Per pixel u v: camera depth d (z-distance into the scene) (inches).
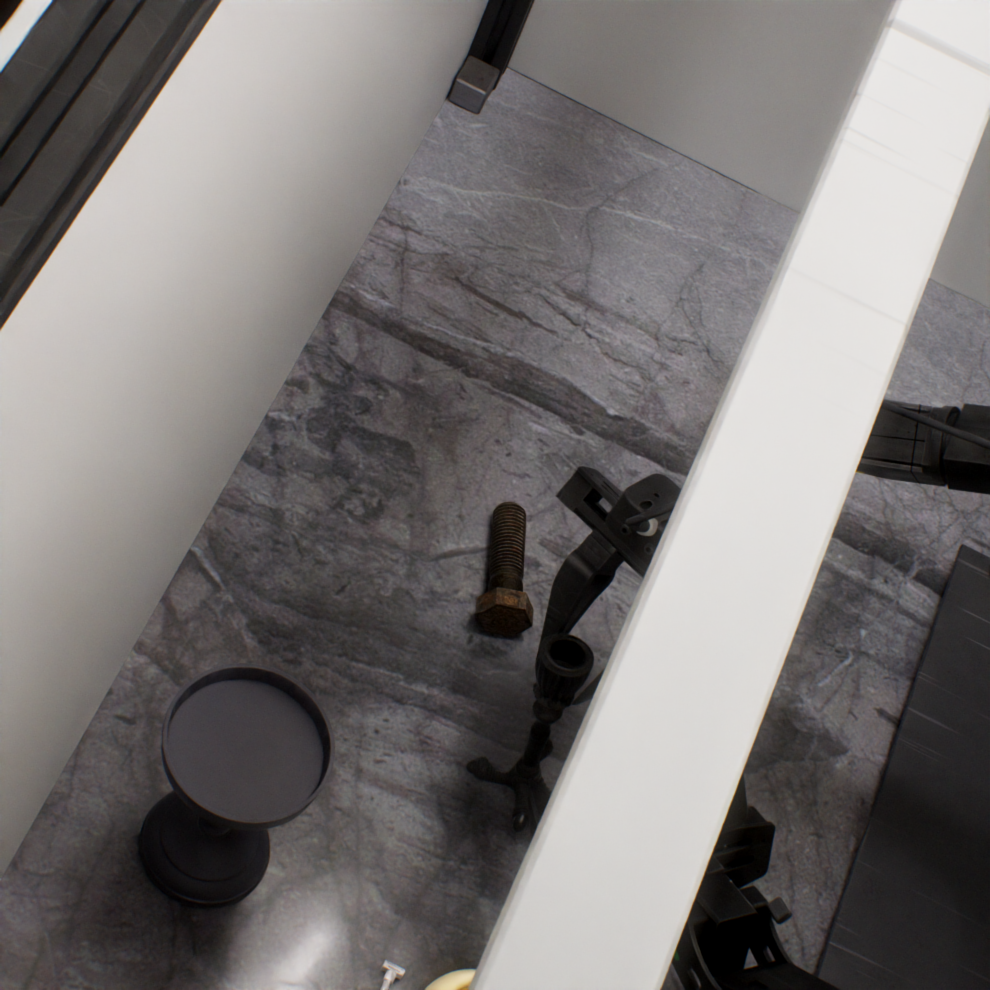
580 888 21.55
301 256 60.39
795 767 69.62
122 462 47.44
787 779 69.35
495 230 76.69
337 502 70.13
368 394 72.30
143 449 49.44
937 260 79.67
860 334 25.62
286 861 64.15
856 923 66.40
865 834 67.90
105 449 44.55
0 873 61.19
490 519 71.19
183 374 49.87
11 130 24.96
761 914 58.01
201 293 46.86
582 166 78.96
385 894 64.40
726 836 59.86
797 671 71.28
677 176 79.80
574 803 21.96
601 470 73.09
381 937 63.76
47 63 25.46
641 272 77.36
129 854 63.12
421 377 73.11
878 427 60.12
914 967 66.18
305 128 49.94
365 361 72.87
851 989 65.35
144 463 50.60
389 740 66.72
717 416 24.79
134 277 38.88
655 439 74.19
